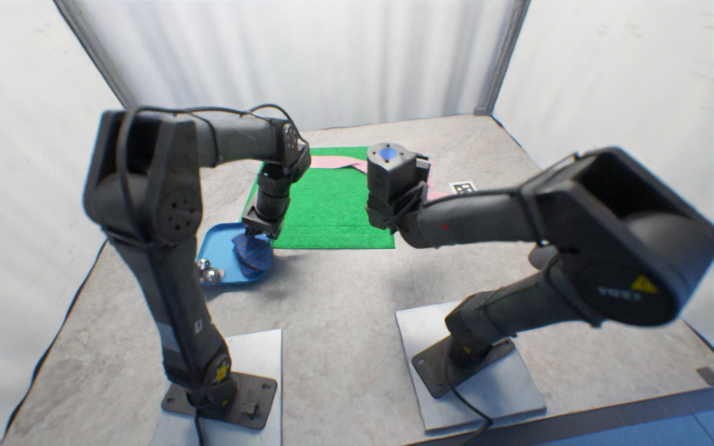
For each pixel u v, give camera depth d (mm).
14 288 536
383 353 553
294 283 660
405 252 706
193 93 933
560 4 755
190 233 302
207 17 797
